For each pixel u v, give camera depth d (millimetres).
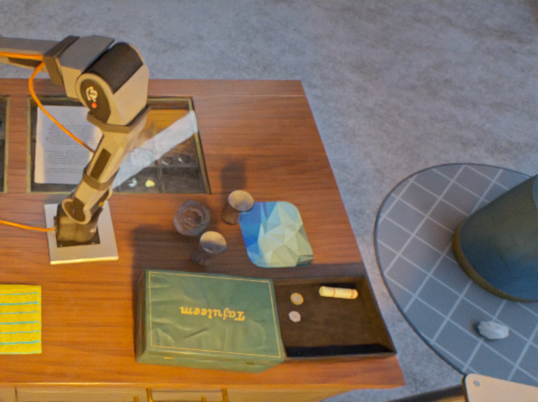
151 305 833
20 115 1149
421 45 2573
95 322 917
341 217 1026
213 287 849
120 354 890
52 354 889
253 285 851
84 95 625
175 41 2574
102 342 900
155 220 1020
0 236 1000
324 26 2635
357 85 2438
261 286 850
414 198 2125
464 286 1936
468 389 890
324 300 935
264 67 2491
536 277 1745
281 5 2711
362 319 918
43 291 945
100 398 1087
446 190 2146
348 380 871
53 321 918
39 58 636
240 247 992
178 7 2698
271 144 1114
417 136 2291
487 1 2739
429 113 2357
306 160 1094
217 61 2508
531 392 888
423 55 2538
